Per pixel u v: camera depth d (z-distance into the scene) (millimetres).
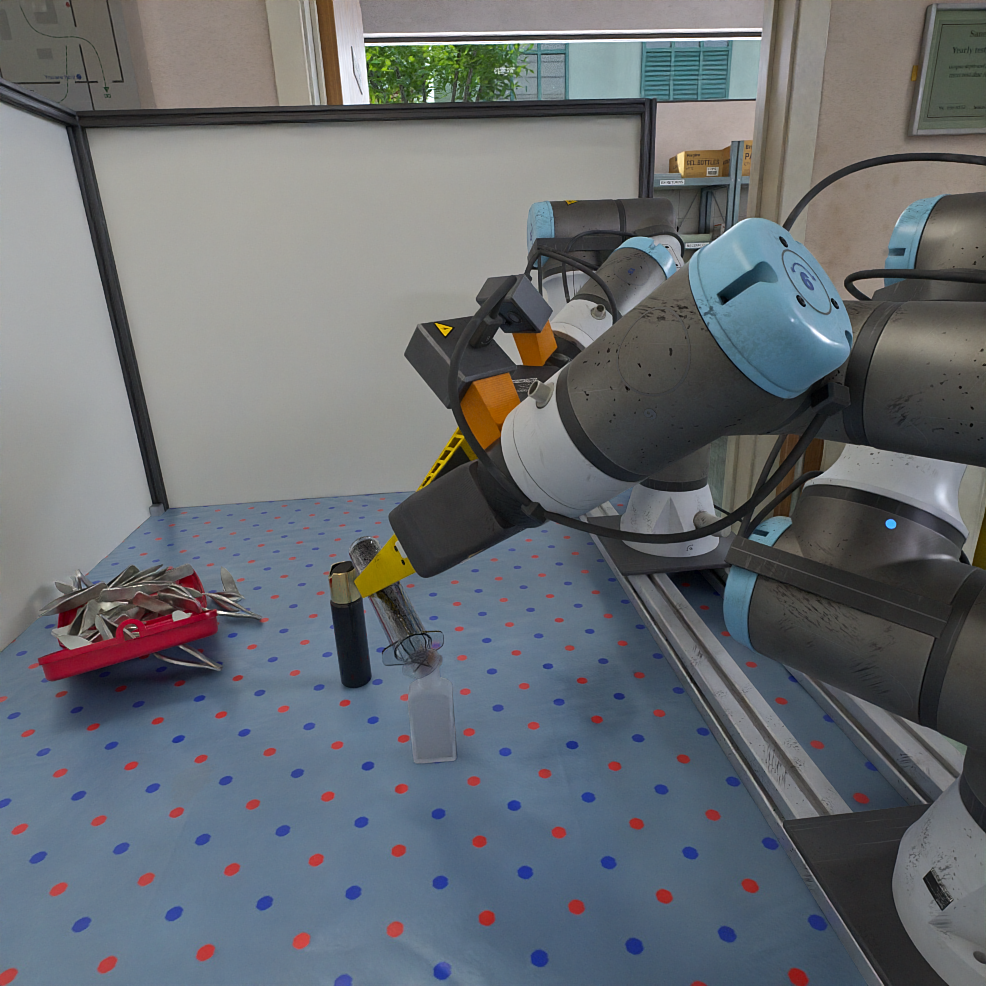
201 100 1417
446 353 322
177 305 1079
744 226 215
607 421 254
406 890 440
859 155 1589
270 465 1184
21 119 858
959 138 1599
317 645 733
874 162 364
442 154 1044
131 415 1110
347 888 443
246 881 452
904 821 422
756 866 447
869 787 508
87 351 982
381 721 606
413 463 1209
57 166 936
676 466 787
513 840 475
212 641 751
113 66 1368
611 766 540
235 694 654
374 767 550
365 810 507
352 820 498
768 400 228
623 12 3934
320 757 564
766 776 475
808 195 354
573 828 483
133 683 679
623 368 244
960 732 314
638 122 1056
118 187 1015
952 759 479
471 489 325
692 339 221
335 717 614
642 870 447
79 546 924
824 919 409
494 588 845
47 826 505
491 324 326
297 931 416
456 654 705
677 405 235
